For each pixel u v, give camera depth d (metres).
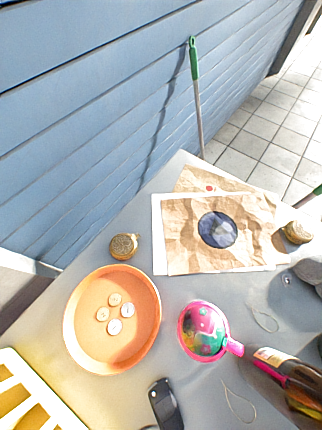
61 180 0.482
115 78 0.451
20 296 0.448
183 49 0.610
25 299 0.471
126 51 0.434
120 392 0.278
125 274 0.355
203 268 0.367
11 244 0.462
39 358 0.293
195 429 0.263
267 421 0.270
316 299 0.352
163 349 0.305
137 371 0.291
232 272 0.369
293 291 0.357
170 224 0.409
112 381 0.284
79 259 0.368
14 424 0.241
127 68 0.463
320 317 0.338
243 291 0.353
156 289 0.348
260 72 1.799
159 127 0.759
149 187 0.458
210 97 1.058
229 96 1.370
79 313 0.321
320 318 0.337
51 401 0.254
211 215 0.424
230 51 0.936
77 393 0.276
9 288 0.401
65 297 0.335
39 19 0.280
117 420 0.264
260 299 0.348
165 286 0.351
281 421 0.271
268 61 1.845
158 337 0.313
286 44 2.010
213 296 0.347
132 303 0.332
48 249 0.596
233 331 0.321
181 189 0.458
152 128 0.713
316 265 0.342
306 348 0.314
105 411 0.268
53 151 0.417
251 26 0.982
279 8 1.206
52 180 0.459
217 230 0.407
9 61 0.276
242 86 1.513
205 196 0.448
